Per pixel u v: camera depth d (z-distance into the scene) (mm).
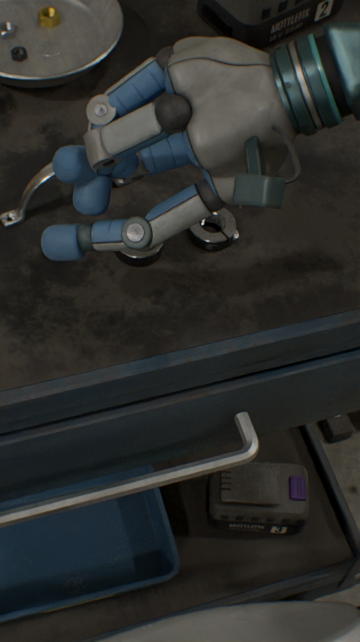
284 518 1312
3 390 686
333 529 1368
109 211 803
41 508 732
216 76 611
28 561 1301
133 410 735
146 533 1337
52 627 1261
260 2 868
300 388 789
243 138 607
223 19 902
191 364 712
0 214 792
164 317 752
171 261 781
